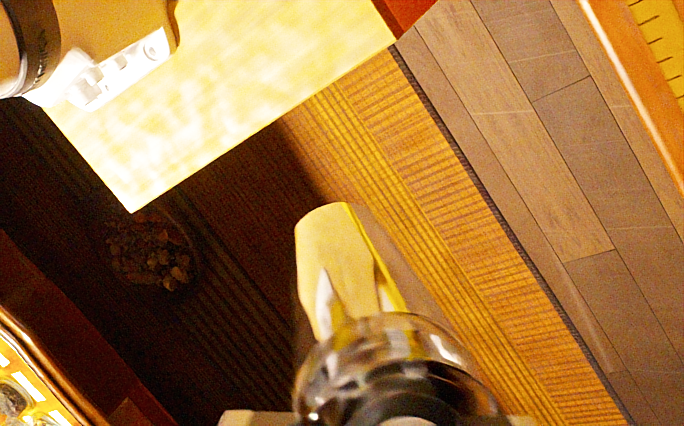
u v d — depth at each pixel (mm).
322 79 500
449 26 1257
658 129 308
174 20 533
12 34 417
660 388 1520
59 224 2305
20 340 1154
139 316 2417
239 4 496
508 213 1438
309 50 491
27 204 2327
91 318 2599
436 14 1255
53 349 1260
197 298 2167
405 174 1498
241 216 1839
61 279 2528
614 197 1302
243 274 1980
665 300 1381
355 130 1492
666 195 1251
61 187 2167
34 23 425
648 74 296
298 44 492
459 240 1536
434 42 1289
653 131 310
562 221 1387
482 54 1259
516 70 1247
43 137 2047
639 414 1594
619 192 1291
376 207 1594
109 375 1329
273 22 491
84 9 463
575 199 1344
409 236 1599
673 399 1521
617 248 1364
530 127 1299
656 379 1510
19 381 1230
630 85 303
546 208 1387
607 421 1649
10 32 415
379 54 1354
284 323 2028
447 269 1604
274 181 1702
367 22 456
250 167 1713
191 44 539
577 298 1483
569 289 1479
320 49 486
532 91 1256
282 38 496
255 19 497
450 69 1306
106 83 600
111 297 2431
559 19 1158
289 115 1554
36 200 2284
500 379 1739
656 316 1414
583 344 1544
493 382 1758
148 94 596
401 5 473
